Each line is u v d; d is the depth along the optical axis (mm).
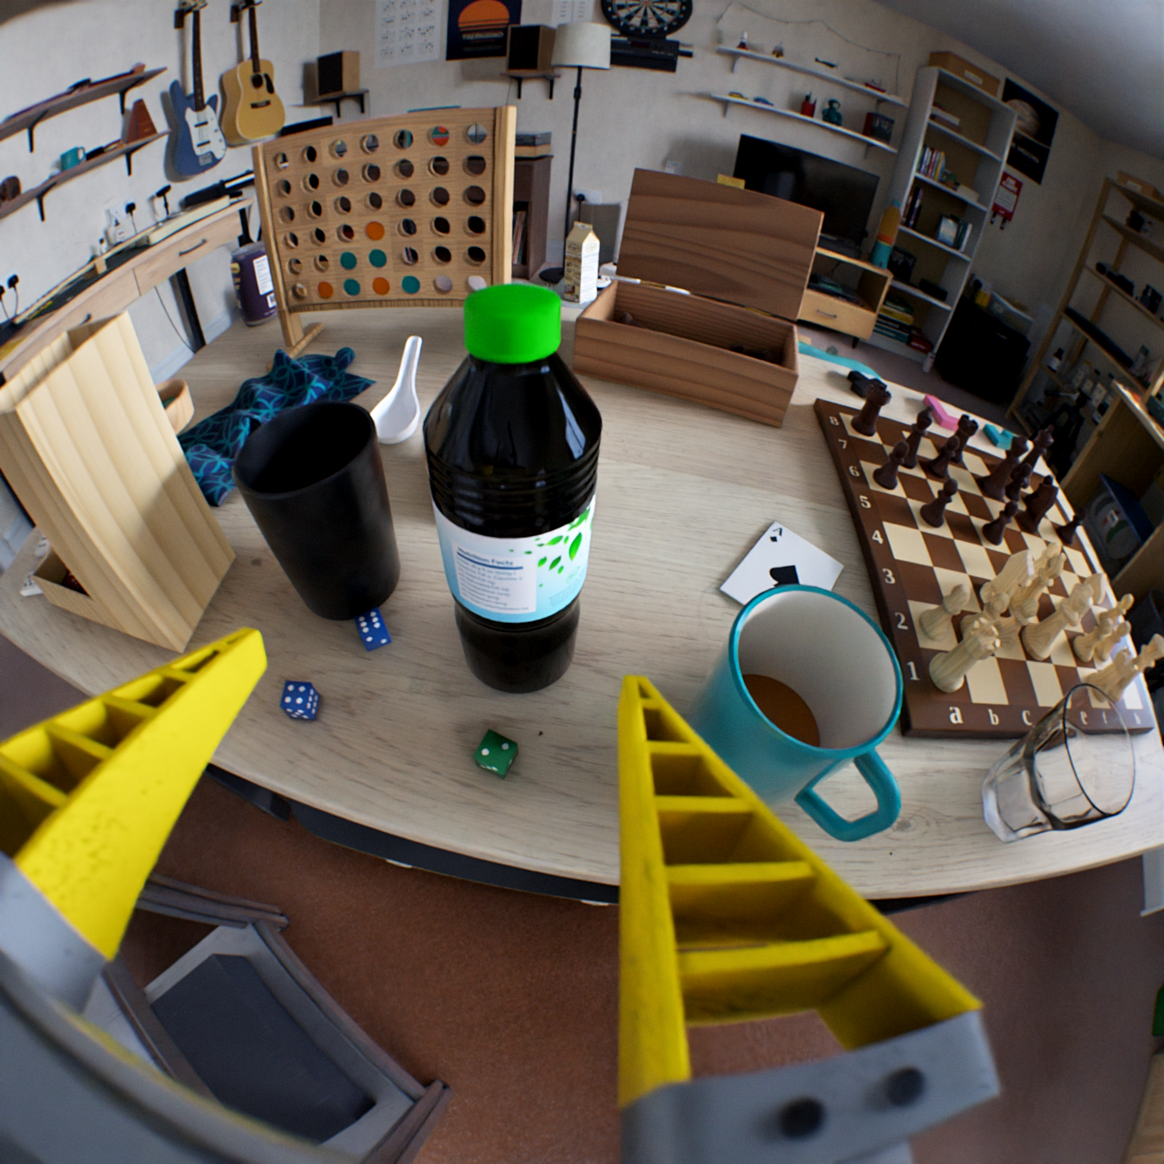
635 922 53
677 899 54
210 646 85
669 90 1814
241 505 358
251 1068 395
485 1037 665
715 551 361
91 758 51
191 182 1402
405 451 404
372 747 258
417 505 367
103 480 187
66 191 766
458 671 291
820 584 347
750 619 223
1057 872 214
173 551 257
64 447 154
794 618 236
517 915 819
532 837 238
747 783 214
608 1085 617
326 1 1271
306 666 282
